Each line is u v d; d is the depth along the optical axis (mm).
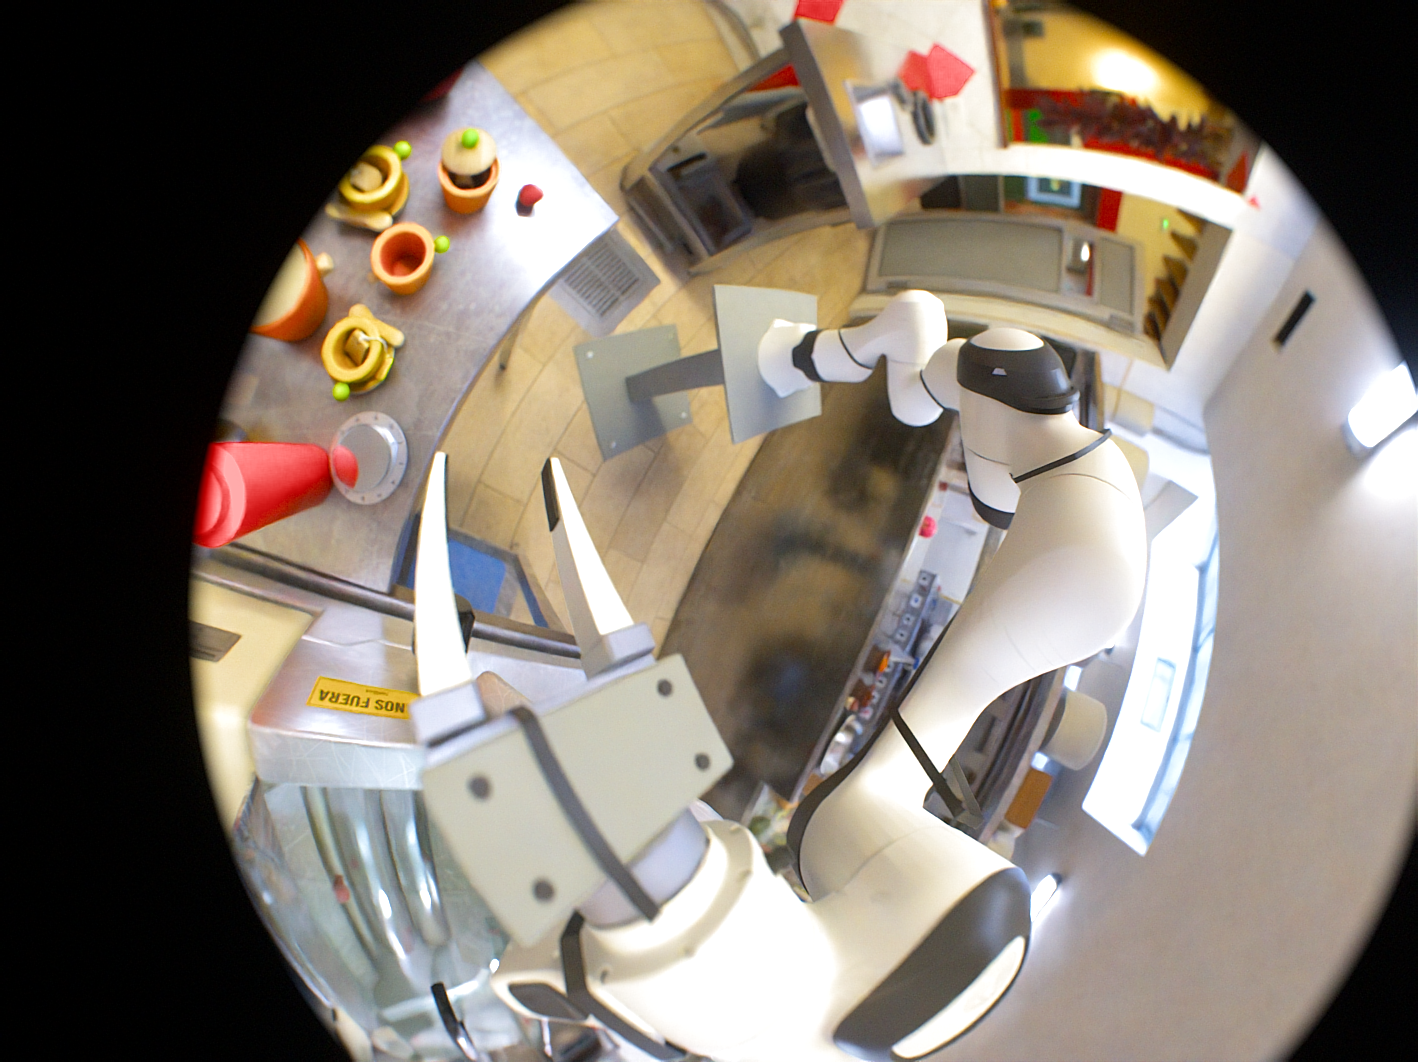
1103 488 132
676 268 712
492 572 521
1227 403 479
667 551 1365
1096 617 134
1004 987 64
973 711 208
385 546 106
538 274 124
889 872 108
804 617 1240
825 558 1265
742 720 1240
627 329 729
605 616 99
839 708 1104
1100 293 775
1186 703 1395
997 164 369
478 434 484
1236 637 491
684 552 1459
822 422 1453
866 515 1241
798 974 64
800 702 1168
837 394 1471
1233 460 512
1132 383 945
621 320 690
